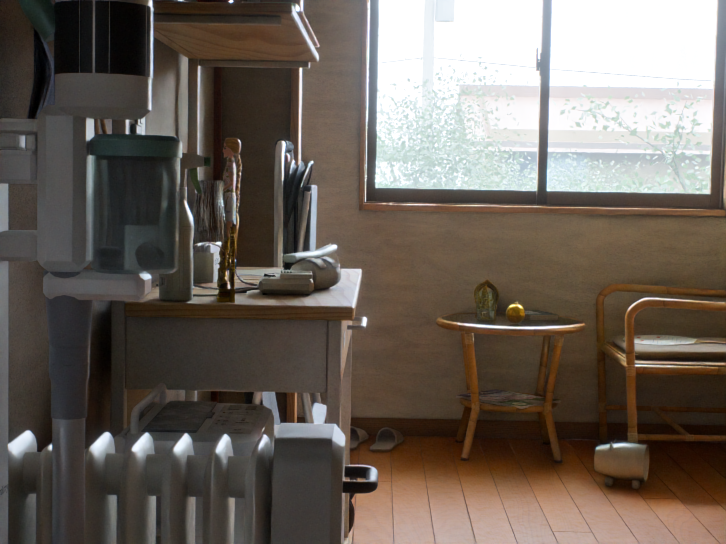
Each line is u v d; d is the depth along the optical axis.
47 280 1.234
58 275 1.234
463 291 4.832
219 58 3.140
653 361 4.260
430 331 4.844
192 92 3.169
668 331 4.832
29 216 1.838
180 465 1.502
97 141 1.218
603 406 4.775
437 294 4.834
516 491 4.034
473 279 4.828
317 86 4.787
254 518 1.482
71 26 1.202
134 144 1.206
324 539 1.480
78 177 1.228
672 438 4.227
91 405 2.261
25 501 1.545
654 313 4.829
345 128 4.796
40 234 1.234
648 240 4.810
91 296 1.236
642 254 4.814
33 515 1.583
